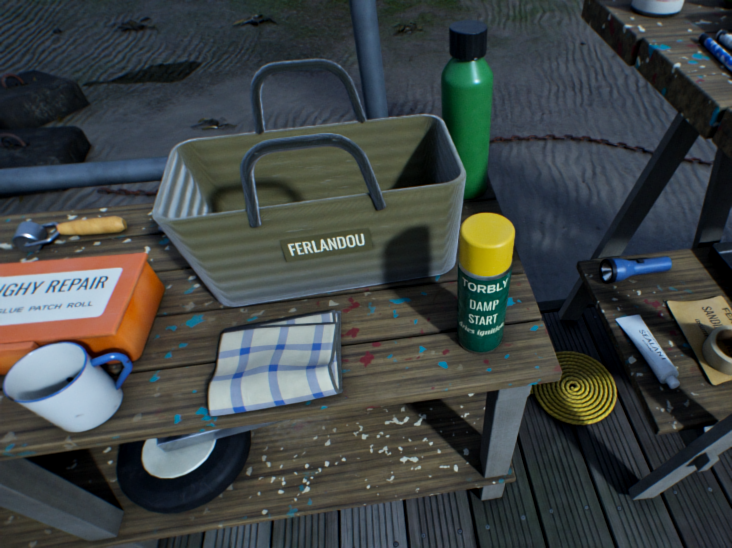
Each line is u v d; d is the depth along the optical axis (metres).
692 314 0.996
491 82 0.702
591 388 1.195
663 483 0.948
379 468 0.928
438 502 1.024
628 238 1.116
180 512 0.855
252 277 0.637
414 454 0.947
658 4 0.637
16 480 0.654
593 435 1.125
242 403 0.562
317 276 0.664
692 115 0.529
